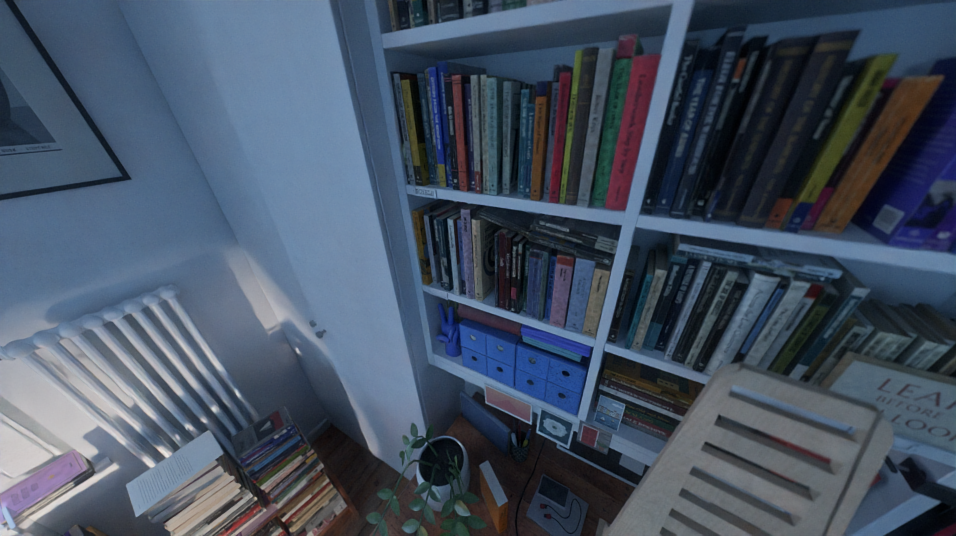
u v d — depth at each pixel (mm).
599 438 810
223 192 1124
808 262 440
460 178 657
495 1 481
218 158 1014
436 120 638
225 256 1267
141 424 1068
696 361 579
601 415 800
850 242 390
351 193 731
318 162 731
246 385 1464
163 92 993
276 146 773
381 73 628
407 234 825
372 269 843
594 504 954
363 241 801
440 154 673
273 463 1097
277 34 604
